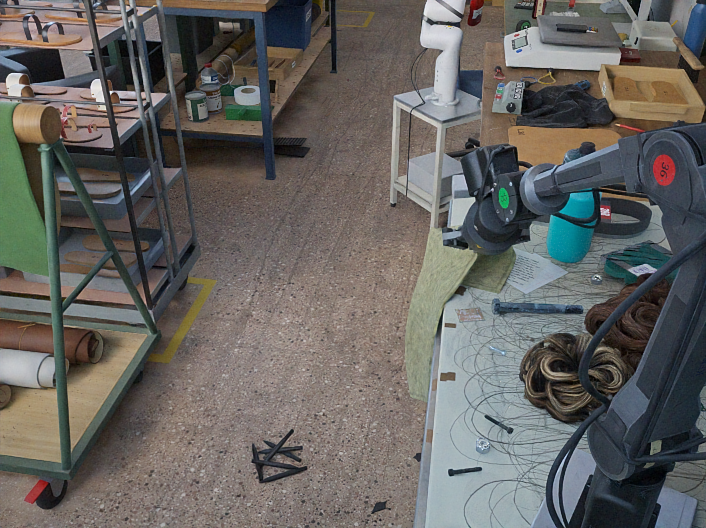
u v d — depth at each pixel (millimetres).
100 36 1921
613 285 1117
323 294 2743
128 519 1884
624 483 671
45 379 2014
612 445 645
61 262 2496
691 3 2837
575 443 671
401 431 2149
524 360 916
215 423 2174
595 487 685
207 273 2861
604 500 668
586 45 2313
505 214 793
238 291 2758
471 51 5408
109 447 2092
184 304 2685
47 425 1953
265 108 3358
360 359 2425
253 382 2327
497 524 747
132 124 2121
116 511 1905
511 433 852
